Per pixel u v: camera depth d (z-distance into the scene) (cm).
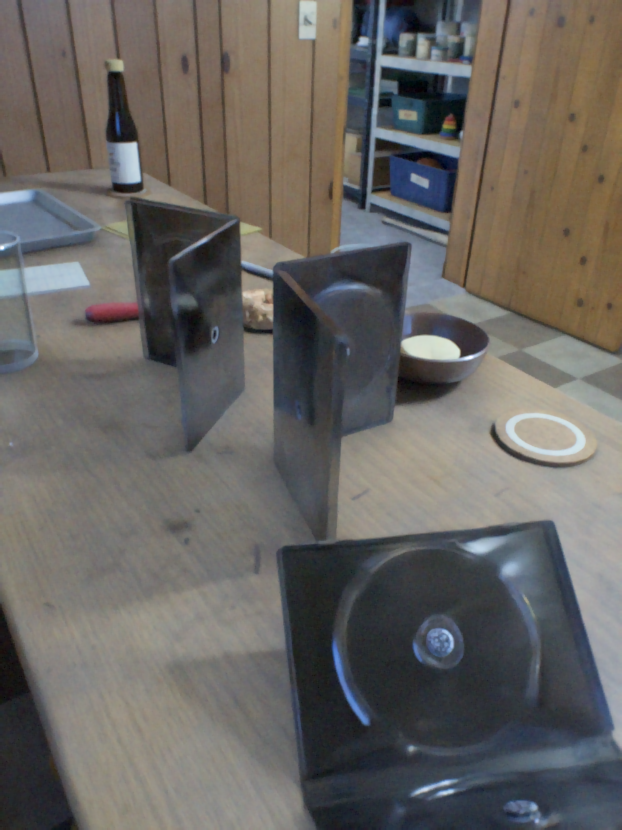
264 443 58.9
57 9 190.4
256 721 36.2
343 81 250.0
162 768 33.8
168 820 31.7
